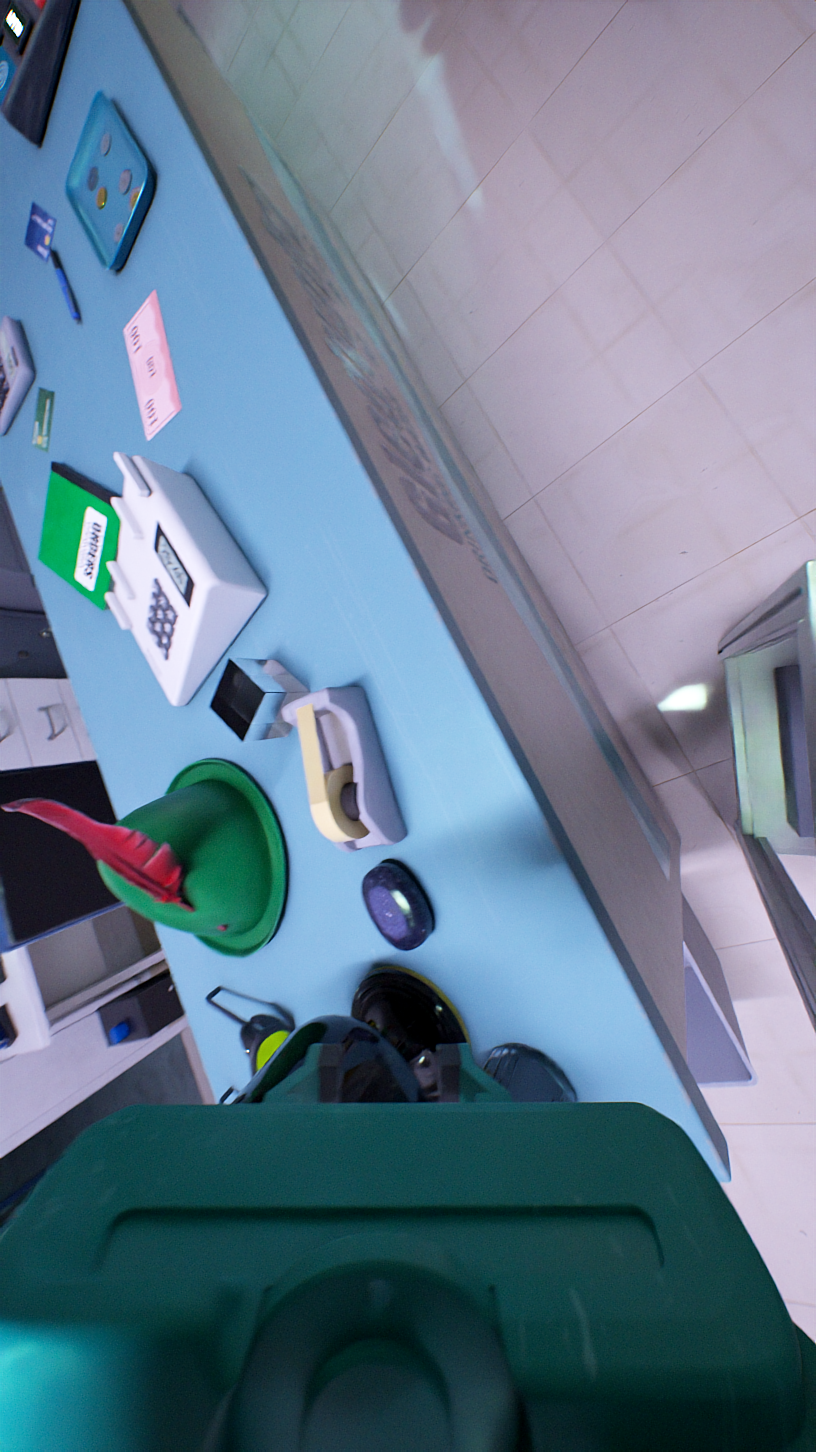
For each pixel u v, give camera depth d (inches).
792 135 35.01
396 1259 3.90
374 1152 5.52
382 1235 4.09
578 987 13.79
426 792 15.92
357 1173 5.25
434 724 15.53
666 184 39.24
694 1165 5.34
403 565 15.61
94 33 21.68
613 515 43.50
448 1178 5.19
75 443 25.68
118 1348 3.52
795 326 35.85
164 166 19.99
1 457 30.58
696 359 39.22
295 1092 7.03
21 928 40.77
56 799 46.13
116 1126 5.86
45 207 25.17
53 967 71.82
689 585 40.88
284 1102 6.67
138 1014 70.03
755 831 35.18
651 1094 12.98
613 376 42.50
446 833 15.66
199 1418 3.49
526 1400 3.53
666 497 41.19
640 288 40.85
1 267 28.32
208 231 18.97
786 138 35.19
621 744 38.91
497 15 44.92
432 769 15.72
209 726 21.75
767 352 36.83
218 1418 3.52
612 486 43.33
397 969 17.00
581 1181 5.15
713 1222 4.69
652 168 39.64
